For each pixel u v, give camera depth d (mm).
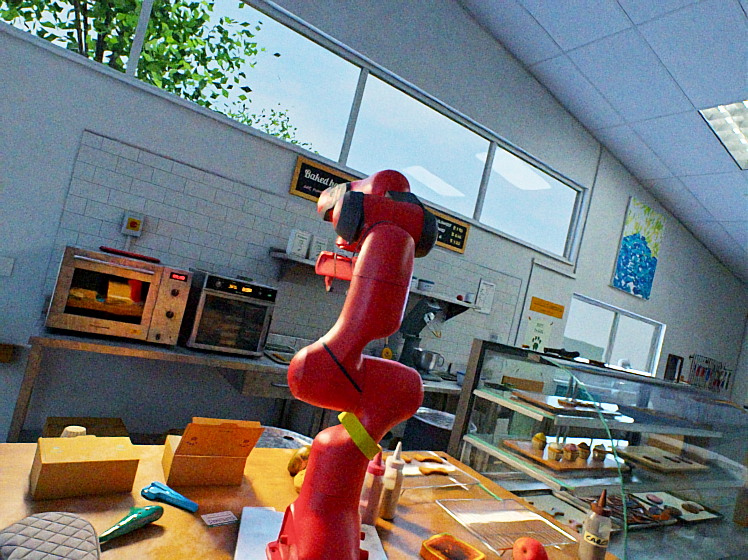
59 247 2603
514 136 4497
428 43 3835
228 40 6727
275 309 3345
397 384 813
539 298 4953
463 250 4256
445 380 3794
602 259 5525
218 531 875
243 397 3292
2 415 2552
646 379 1941
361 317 803
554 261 5033
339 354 793
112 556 738
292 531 786
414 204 941
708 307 7218
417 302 4047
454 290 4268
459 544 1008
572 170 5039
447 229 4136
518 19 3917
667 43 3643
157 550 778
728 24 3326
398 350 3990
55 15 6001
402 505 1188
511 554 1062
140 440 2791
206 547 817
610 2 3461
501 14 3928
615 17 3572
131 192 2768
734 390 7994
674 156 5029
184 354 2386
